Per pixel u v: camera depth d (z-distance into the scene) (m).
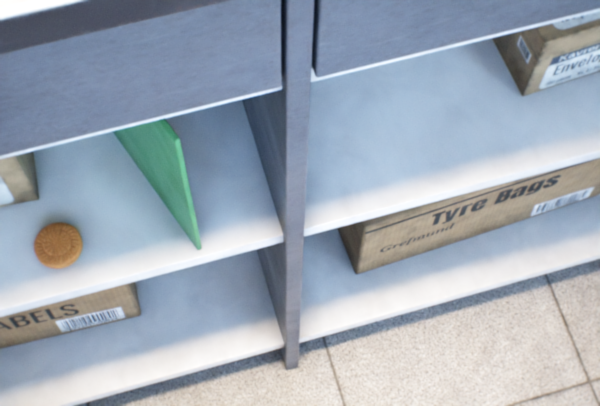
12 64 0.573
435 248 1.325
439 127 0.998
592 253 1.331
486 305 1.405
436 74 1.024
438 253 1.330
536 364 1.371
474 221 1.287
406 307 1.298
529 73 0.979
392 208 0.968
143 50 0.598
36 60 0.576
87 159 0.980
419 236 1.263
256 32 0.615
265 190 0.968
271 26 0.614
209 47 0.615
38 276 0.929
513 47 0.997
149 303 1.297
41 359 1.265
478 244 1.335
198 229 0.951
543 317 1.399
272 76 0.667
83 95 0.622
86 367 1.261
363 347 1.379
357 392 1.353
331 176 0.975
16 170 0.900
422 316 1.398
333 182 0.972
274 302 1.258
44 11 0.506
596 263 1.433
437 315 1.399
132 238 0.946
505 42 1.012
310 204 0.962
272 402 1.346
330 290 1.307
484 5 0.663
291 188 0.835
